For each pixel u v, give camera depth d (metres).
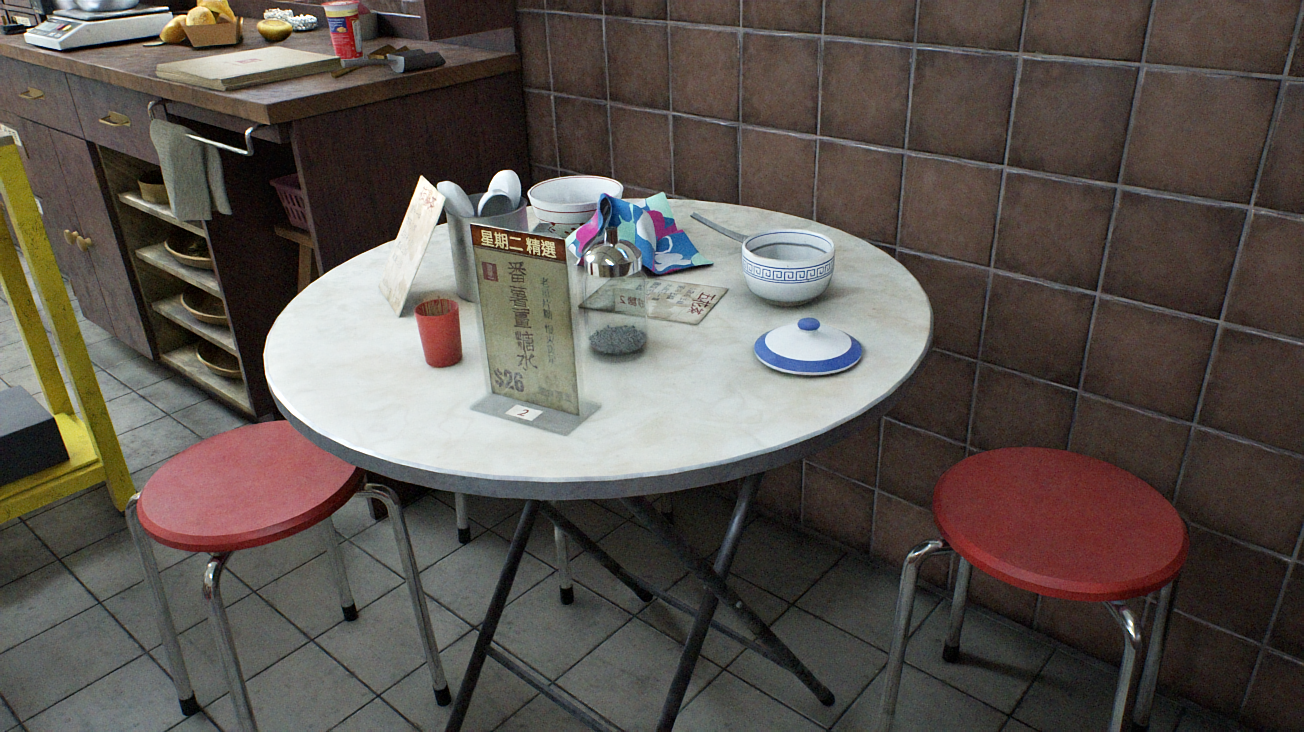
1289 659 1.343
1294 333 1.187
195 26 2.050
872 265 1.177
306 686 1.578
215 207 1.842
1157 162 1.219
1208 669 1.430
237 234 2.049
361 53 1.864
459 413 0.889
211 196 1.832
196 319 2.325
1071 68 1.245
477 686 1.566
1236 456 1.288
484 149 1.921
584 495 0.794
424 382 0.946
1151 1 1.158
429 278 1.188
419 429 0.866
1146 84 1.194
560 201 1.330
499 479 0.793
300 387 0.945
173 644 1.467
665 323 1.048
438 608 1.735
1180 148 1.195
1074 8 1.216
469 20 1.805
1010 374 1.466
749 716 1.492
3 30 2.389
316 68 1.782
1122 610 1.074
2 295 3.147
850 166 1.517
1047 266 1.364
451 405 0.903
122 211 2.315
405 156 1.785
